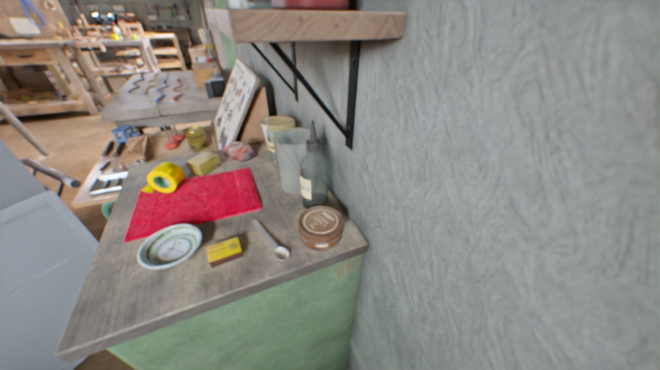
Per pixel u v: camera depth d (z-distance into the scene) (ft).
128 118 3.321
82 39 9.917
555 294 0.580
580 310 0.541
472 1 0.590
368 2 0.938
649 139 0.393
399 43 0.843
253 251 1.394
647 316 0.446
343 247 1.427
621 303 0.474
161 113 3.462
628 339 0.478
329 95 1.470
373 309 1.665
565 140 0.492
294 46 1.818
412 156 0.923
